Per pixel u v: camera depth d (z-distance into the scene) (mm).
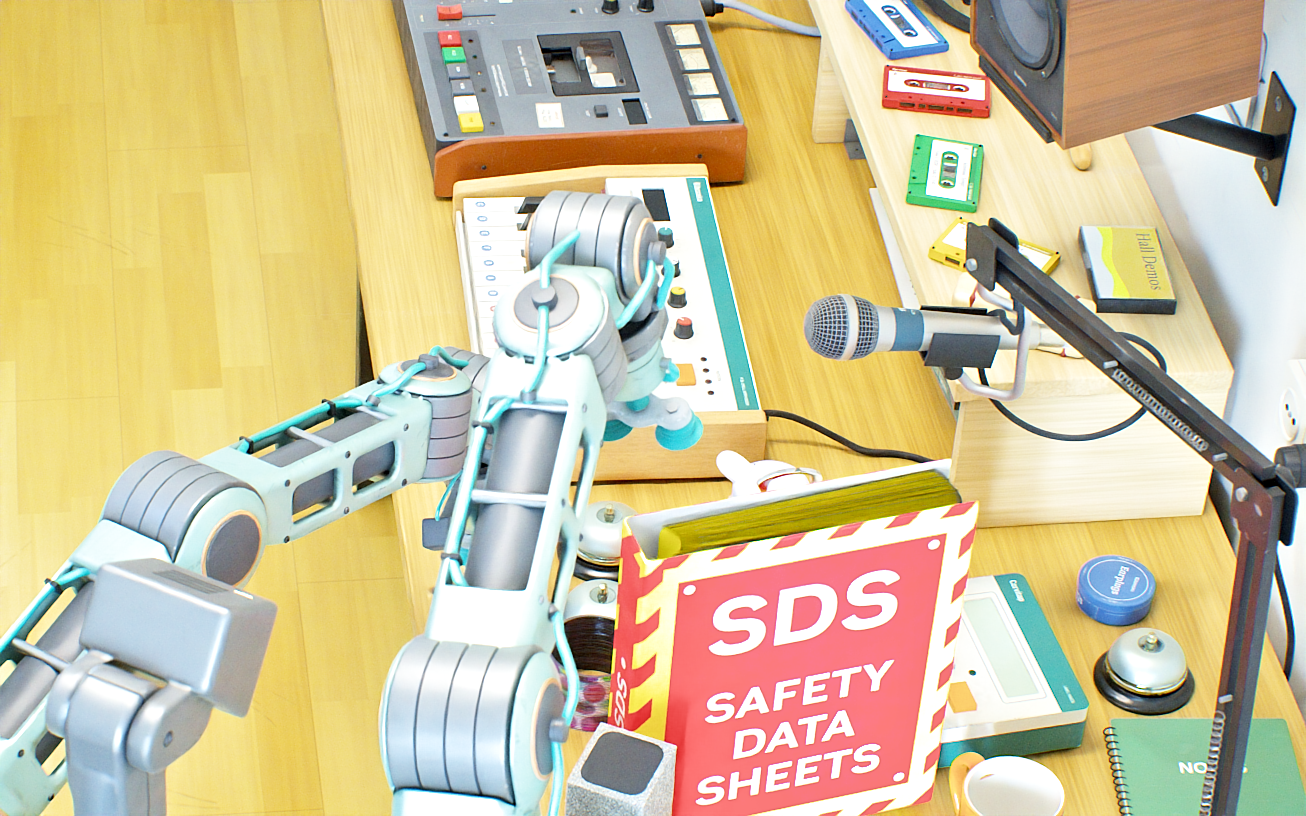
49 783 2350
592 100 3355
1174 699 2791
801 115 3471
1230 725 2375
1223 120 3002
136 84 4823
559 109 3340
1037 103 2727
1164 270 2971
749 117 3465
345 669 3887
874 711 2612
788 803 2646
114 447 4185
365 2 3614
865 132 3154
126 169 4656
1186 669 2802
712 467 2994
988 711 2715
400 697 1993
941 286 2967
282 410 4254
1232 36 2687
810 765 2627
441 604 2034
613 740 2476
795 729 2597
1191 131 2820
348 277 4477
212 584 2023
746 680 2547
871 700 2603
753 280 3244
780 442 3053
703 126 3322
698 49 3441
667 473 2994
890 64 3247
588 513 2905
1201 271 3088
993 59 2786
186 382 4291
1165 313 2945
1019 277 2542
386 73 3506
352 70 3508
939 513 2502
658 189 3249
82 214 4570
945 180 3081
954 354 2664
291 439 2555
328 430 2548
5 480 4128
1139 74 2675
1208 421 2322
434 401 2588
